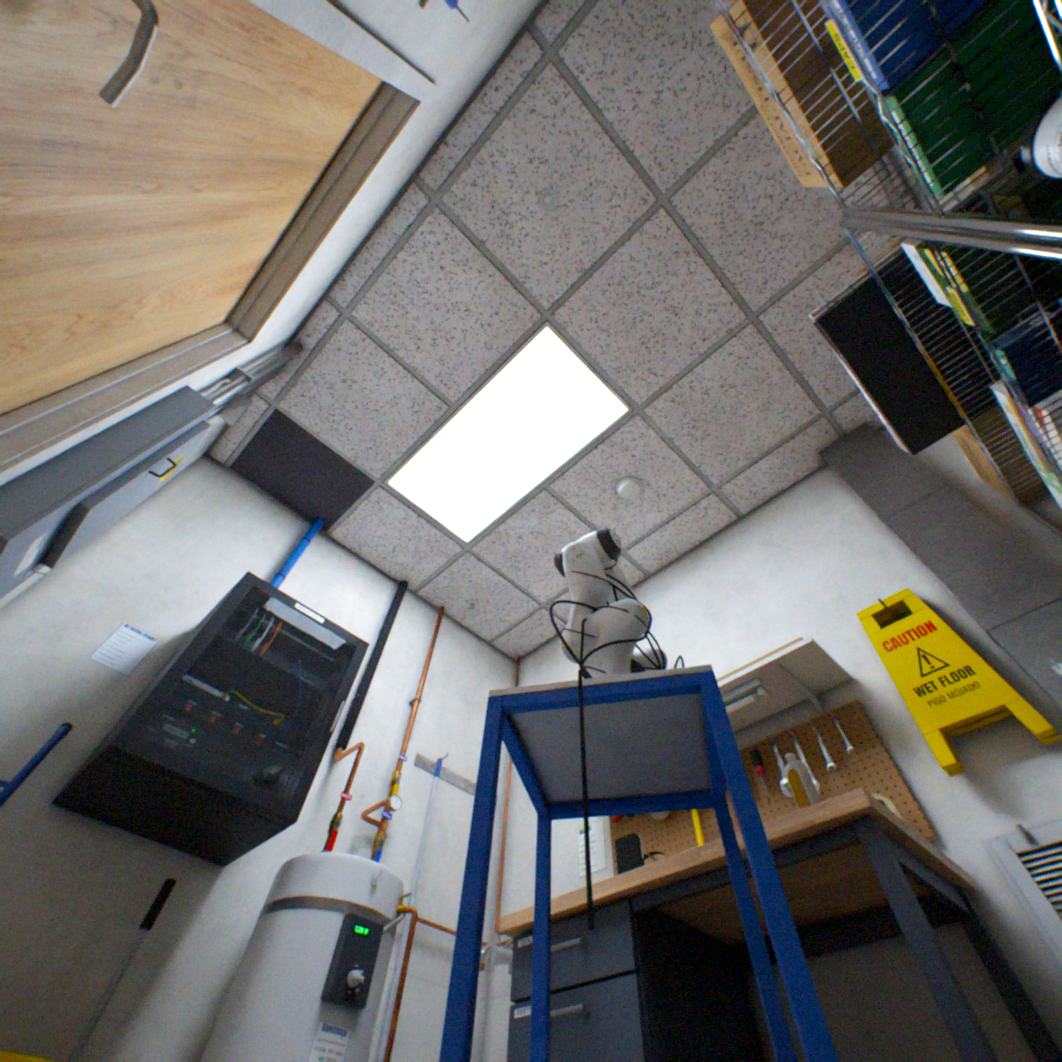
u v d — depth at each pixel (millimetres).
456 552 2981
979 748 1462
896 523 2003
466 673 3086
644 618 1325
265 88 962
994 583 1622
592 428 2534
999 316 1115
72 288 923
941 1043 1174
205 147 943
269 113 1034
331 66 1097
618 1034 1166
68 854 1468
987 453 1653
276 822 1528
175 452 1488
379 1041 1718
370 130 1444
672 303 2200
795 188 1963
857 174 1230
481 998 2034
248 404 1988
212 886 1654
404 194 2007
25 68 571
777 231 2043
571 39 1746
